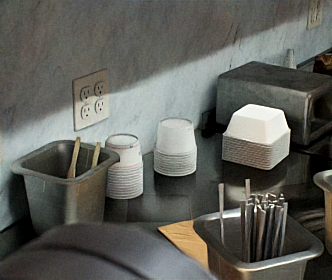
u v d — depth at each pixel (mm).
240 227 1177
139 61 1674
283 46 2326
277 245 1118
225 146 1750
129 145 1516
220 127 1964
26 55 1362
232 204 1534
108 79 1582
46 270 125
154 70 1735
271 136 1691
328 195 1295
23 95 1379
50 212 1337
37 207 1350
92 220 1386
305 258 1046
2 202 1396
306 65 2317
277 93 1830
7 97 1345
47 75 1423
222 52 1997
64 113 1492
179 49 1808
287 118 1834
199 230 1116
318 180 1295
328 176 1319
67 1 1424
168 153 1646
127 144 1527
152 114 1770
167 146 1643
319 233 1423
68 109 1499
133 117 1704
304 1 2387
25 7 1333
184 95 1877
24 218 1490
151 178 1649
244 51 2106
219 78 1922
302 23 2413
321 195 1582
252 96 1877
